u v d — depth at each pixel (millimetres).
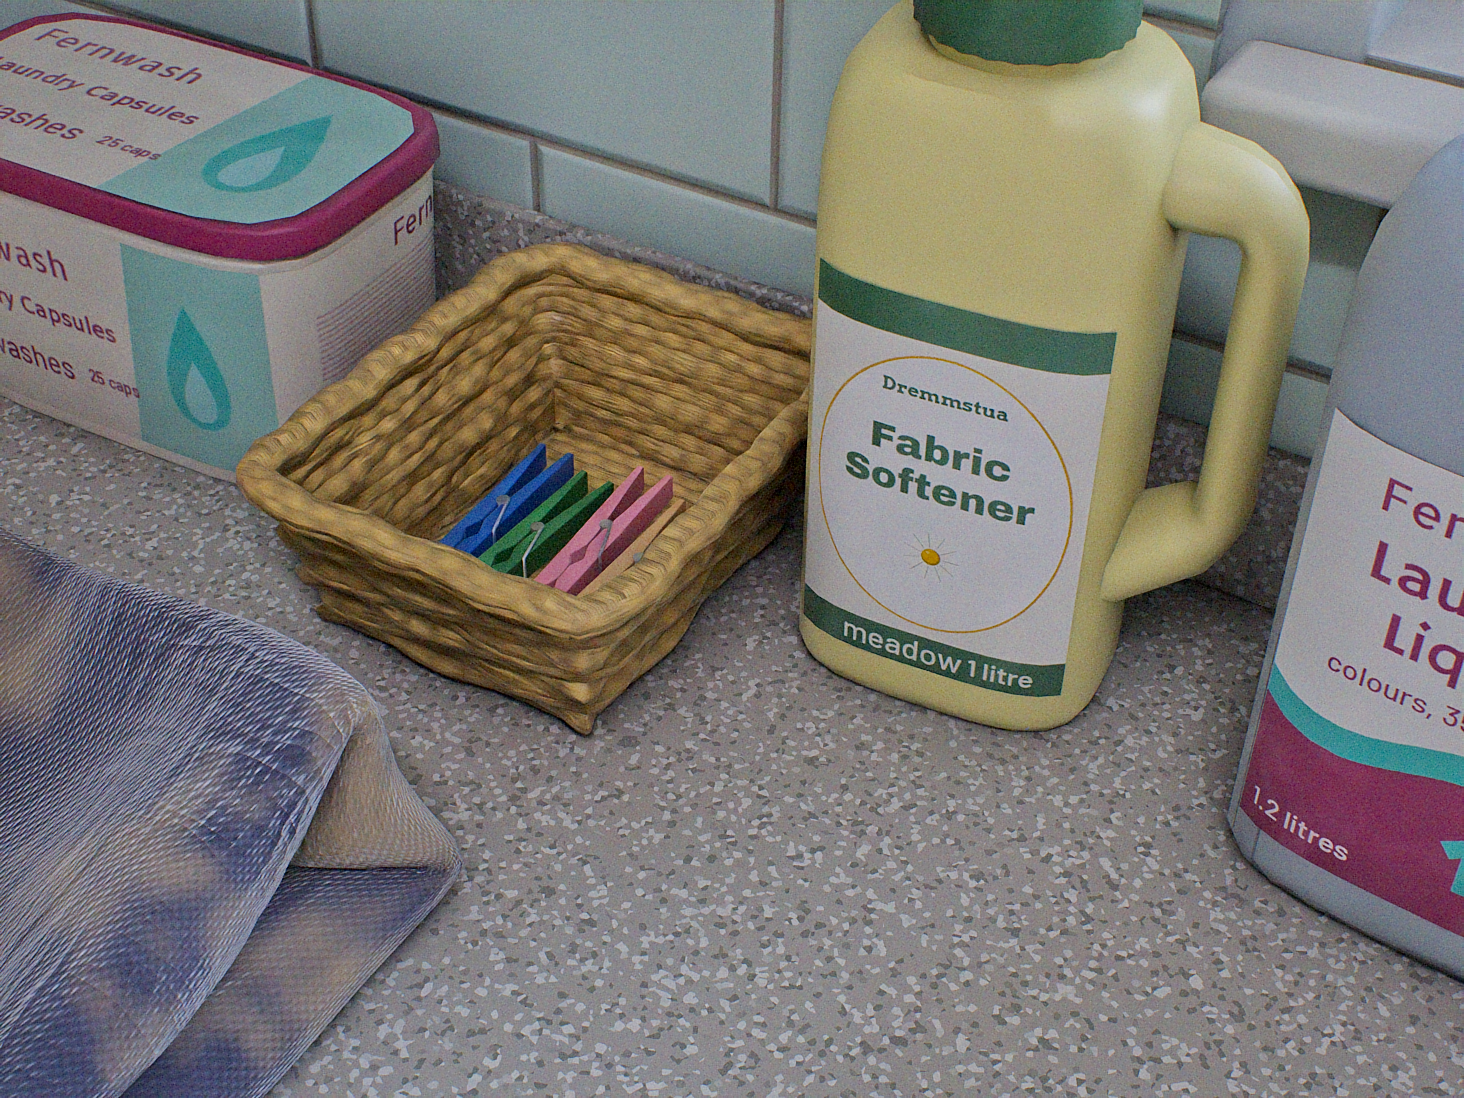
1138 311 536
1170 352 650
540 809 604
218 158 686
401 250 708
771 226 705
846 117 534
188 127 703
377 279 701
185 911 492
